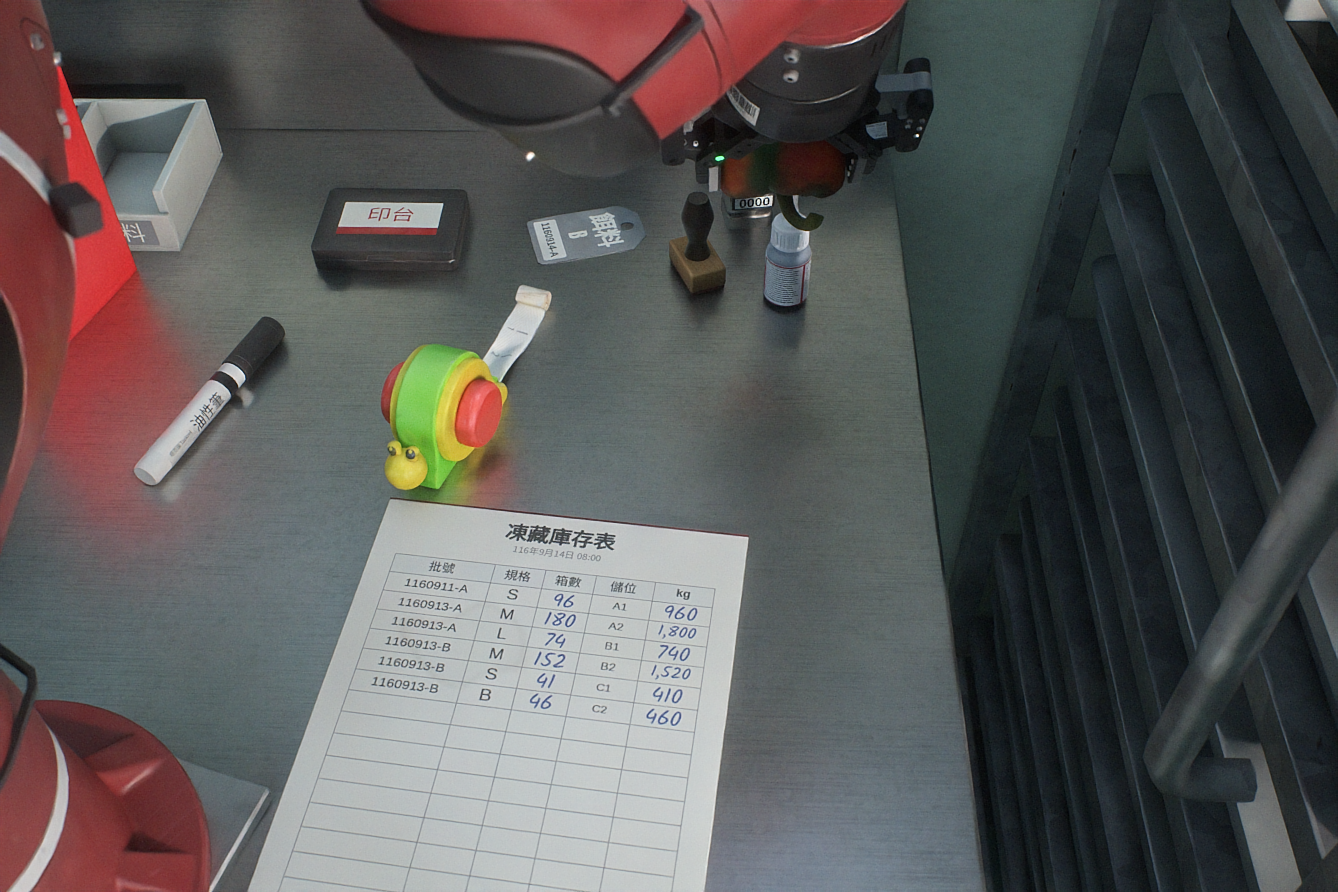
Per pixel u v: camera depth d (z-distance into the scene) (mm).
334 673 677
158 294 886
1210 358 856
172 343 853
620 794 630
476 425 746
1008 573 1294
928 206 1071
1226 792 614
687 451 783
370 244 889
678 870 604
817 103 576
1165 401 824
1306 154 667
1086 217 993
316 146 997
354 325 862
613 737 650
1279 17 715
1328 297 673
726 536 733
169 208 894
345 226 902
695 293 874
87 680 682
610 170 439
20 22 455
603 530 738
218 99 992
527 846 613
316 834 618
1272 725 658
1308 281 682
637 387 819
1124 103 917
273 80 978
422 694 668
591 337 850
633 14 393
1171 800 798
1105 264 1027
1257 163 750
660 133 436
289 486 769
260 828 626
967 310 1155
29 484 774
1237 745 746
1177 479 879
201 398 795
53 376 399
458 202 919
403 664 680
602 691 668
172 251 916
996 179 1048
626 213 934
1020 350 1103
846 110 595
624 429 796
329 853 612
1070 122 959
